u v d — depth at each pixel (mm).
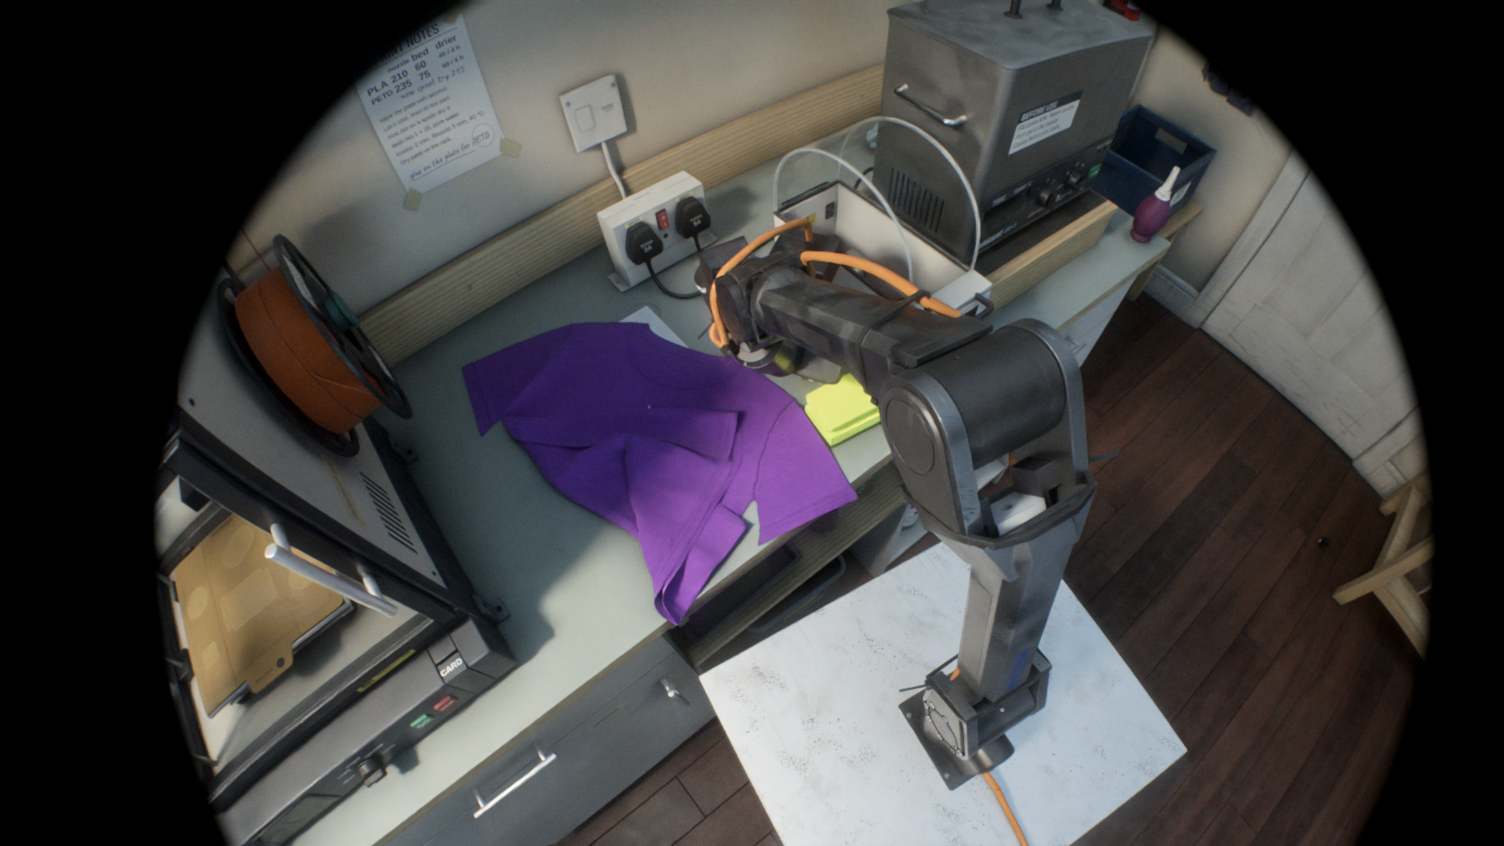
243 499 292
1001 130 552
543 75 638
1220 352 1944
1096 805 540
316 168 532
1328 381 1679
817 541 1034
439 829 685
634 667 729
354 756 499
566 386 755
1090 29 537
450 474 705
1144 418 1818
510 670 603
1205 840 1301
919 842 531
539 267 832
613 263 824
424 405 751
